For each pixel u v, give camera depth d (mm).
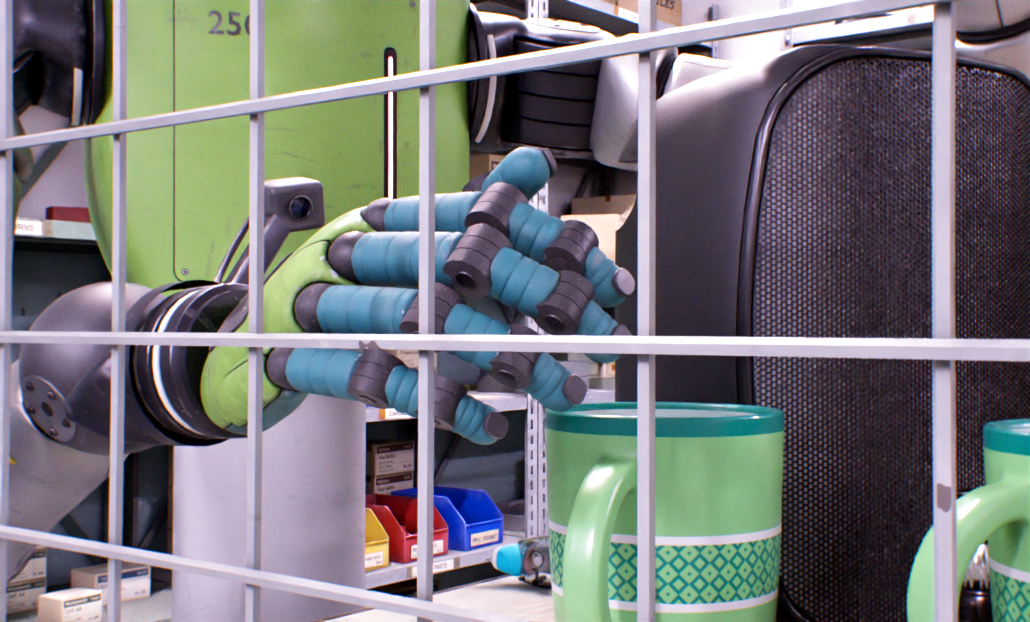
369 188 941
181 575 982
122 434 307
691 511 442
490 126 1027
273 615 956
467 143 997
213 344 279
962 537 369
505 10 3482
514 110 1033
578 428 457
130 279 917
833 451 522
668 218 559
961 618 462
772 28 195
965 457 550
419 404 244
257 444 275
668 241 559
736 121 530
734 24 199
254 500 275
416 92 960
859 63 528
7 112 340
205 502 965
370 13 943
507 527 3368
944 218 181
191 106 899
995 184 564
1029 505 376
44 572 2469
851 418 524
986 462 405
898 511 533
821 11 190
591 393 3409
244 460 956
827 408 521
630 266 585
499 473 3811
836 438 523
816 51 527
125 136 309
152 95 896
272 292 419
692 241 545
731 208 525
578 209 4000
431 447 244
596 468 437
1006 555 391
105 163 899
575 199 4007
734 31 199
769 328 522
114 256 308
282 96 266
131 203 894
